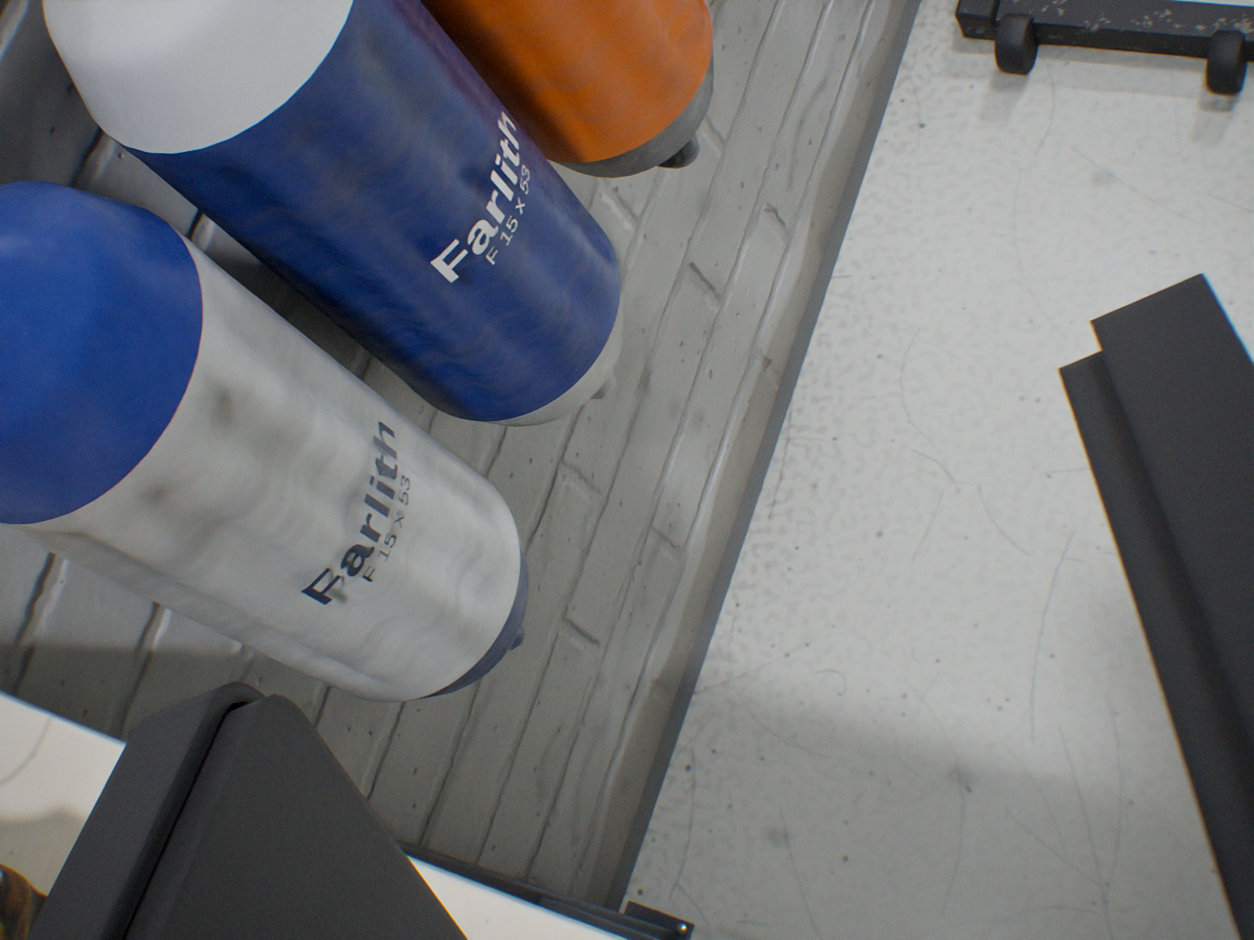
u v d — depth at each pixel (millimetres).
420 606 908
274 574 820
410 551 894
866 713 1496
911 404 1590
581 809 1442
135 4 709
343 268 873
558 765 1393
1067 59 1661
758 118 1501
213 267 754
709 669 1570
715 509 1565
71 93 835
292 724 86
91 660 915
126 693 943
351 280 887
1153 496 61
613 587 1421
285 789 83
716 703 1555
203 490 738
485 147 874
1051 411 1532
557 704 1374
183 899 72
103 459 693
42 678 886
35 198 694
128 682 943
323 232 827
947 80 1707
